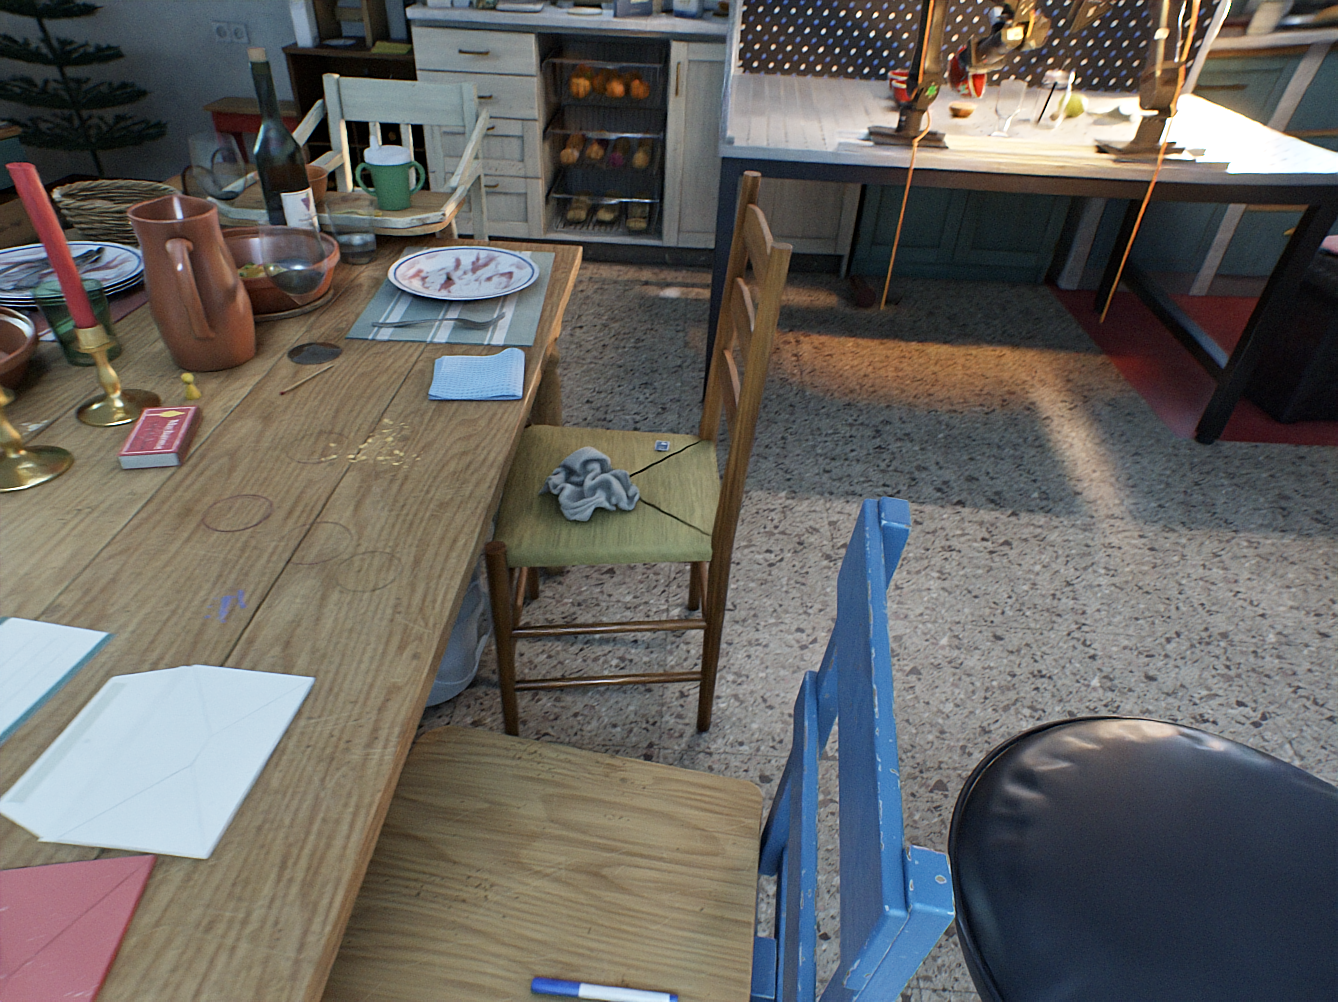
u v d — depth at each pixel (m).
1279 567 2.125
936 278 3.662
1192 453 2.554
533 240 3.649
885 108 2.674
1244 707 1.747
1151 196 2.212
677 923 0.870
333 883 0.573
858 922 0.477
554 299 1.396
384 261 1.499
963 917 0.622
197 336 1.085
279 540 0.863
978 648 1.853
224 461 0.975
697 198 3.454
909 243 3.539
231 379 1.131
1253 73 3.135
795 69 3.062
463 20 3.105
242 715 0.678
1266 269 3.520
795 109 2.616
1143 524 2.251
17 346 1.134
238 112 3.676
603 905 0.882
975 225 3.476
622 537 1.388
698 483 1.522
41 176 3.933
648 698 1.700
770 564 2.057
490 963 0.832
